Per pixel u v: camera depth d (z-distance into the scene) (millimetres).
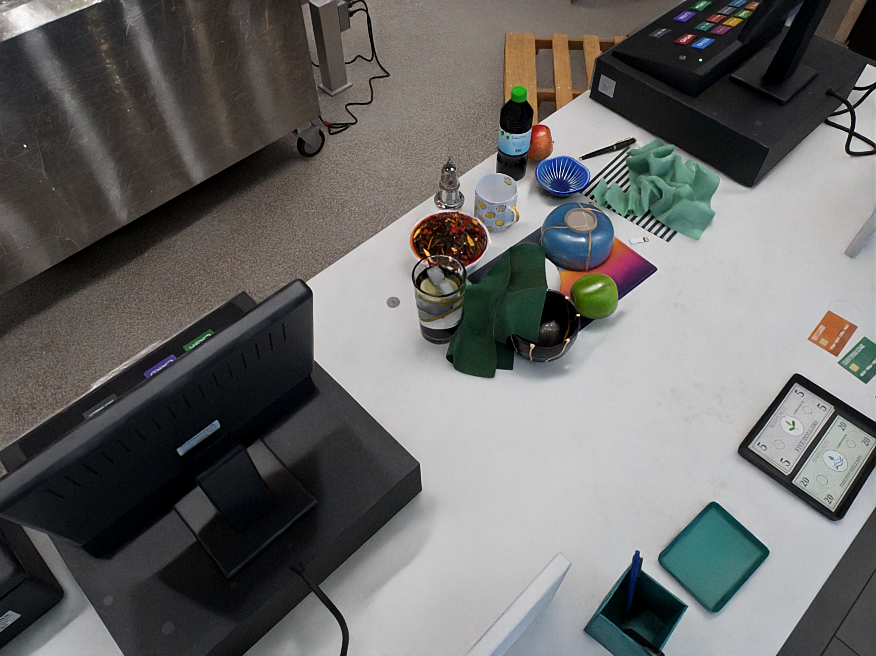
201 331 1014
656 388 1097
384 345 1146
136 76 1941
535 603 745
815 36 1692
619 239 1287
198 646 778
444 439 1045
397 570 930
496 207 1235
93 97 1889
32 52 1708
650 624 885
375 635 882
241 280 2339
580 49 3051
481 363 1122
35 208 1963
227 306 1045
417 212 1329
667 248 1274
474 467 1018
